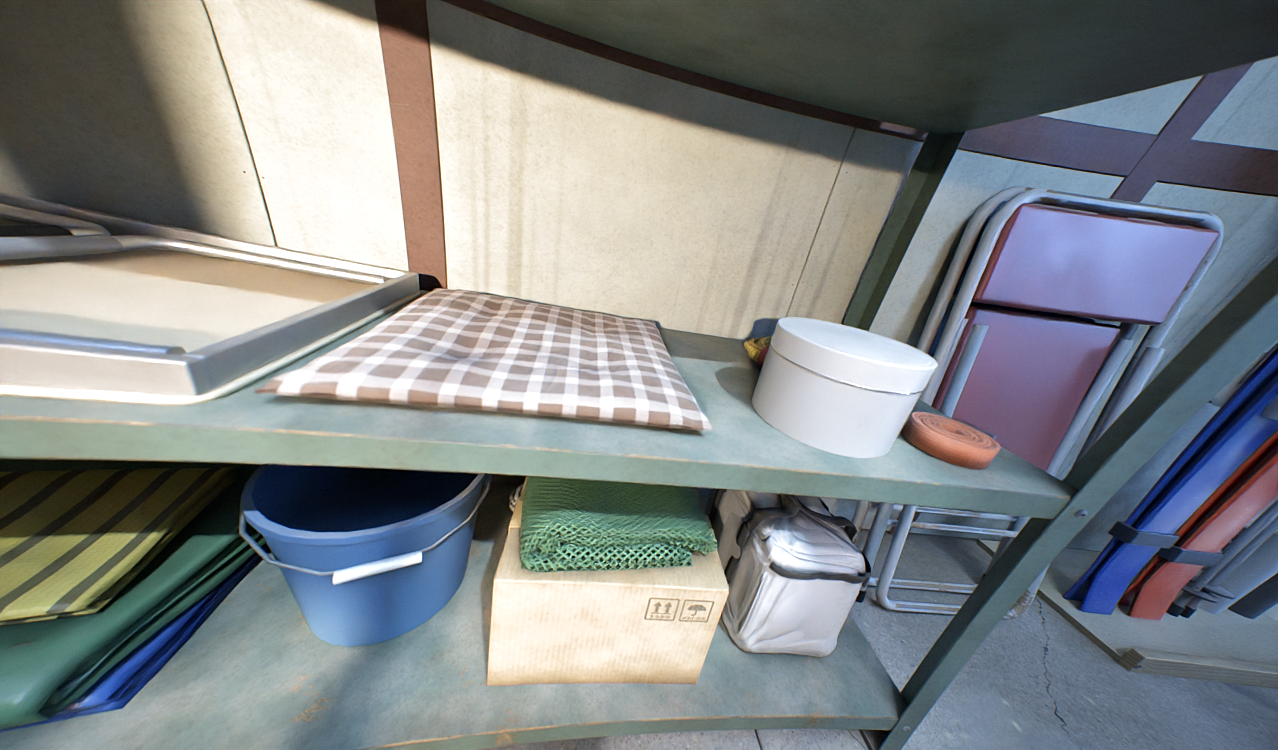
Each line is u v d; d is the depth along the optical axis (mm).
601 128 638
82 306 404
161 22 551
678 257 740
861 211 749
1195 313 943
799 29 429
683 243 730
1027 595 952
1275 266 384
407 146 617
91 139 591
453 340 455
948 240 796
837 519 646
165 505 587
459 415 360
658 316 785
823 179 715
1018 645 919
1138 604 1043
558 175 658
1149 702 879
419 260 685
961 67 459
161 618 530
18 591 487
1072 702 833
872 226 764
